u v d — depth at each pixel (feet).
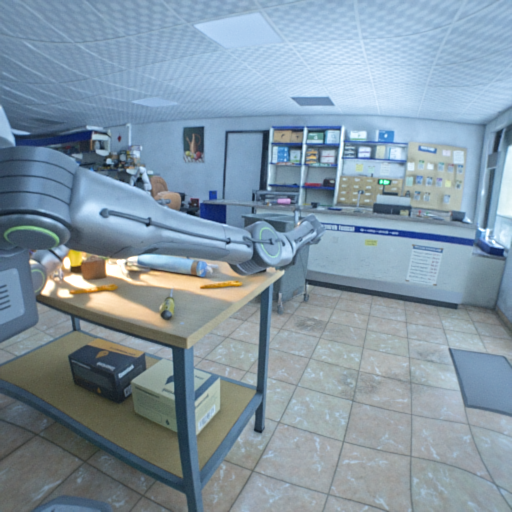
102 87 11.787
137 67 9.673
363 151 16.032
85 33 7.519
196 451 2.907
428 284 10.636
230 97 14.345
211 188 20.679
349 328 8.791
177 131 20.591
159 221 1.473
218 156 19.926
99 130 21.876
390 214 10.898
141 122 21.333
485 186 13.997
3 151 1.053
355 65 9.087
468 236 9.771
